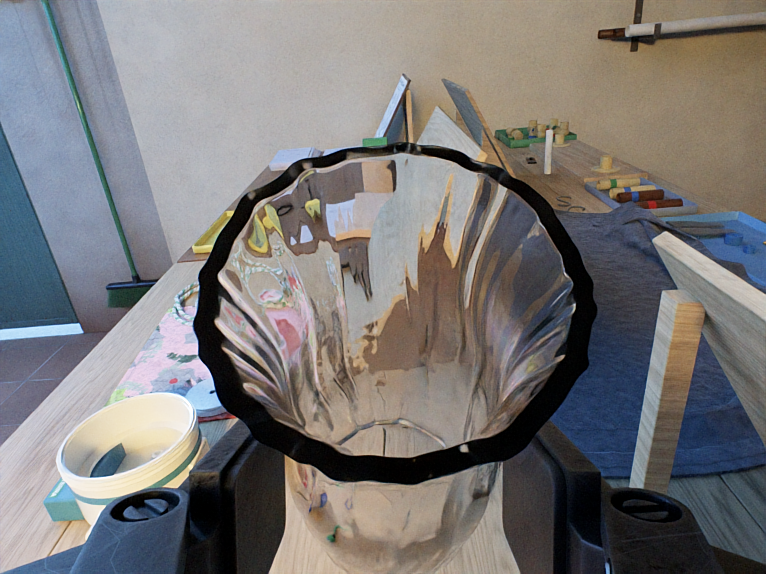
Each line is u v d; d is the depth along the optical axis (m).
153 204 2.279
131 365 0.718
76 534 0.464
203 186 2.245
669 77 2.068
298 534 0.443
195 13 1.953
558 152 1.650
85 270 2.415
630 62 2.042
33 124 2.125
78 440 0.493
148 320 0.848
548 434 0.096
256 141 2.163
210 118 2.121
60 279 2.472
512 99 2.099
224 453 0.088
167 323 0.826
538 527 0.090
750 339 0.222
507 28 1.985
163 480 0.453
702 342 0.645
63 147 2.167
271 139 2.160
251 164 2.205
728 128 2.157
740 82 2.078
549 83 2.074
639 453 0.315
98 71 2.039
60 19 1.958
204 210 2.293
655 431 0.294
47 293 2.518
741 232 0.963
